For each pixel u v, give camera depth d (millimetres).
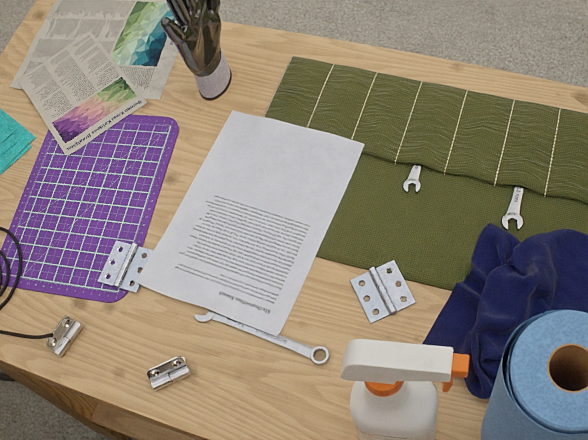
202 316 968
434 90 1079
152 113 1149
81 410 1544
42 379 987
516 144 1013
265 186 1052
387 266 964
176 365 932
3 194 1121
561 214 963
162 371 929
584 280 913
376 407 719
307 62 1142
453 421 861
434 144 1035
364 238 991
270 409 902
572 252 934
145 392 936
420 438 762
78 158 1127
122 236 1048
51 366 972
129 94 1174
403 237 983
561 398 595
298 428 885
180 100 1153
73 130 1155
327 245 994
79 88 1195
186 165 1092
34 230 1077
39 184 1116
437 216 990
